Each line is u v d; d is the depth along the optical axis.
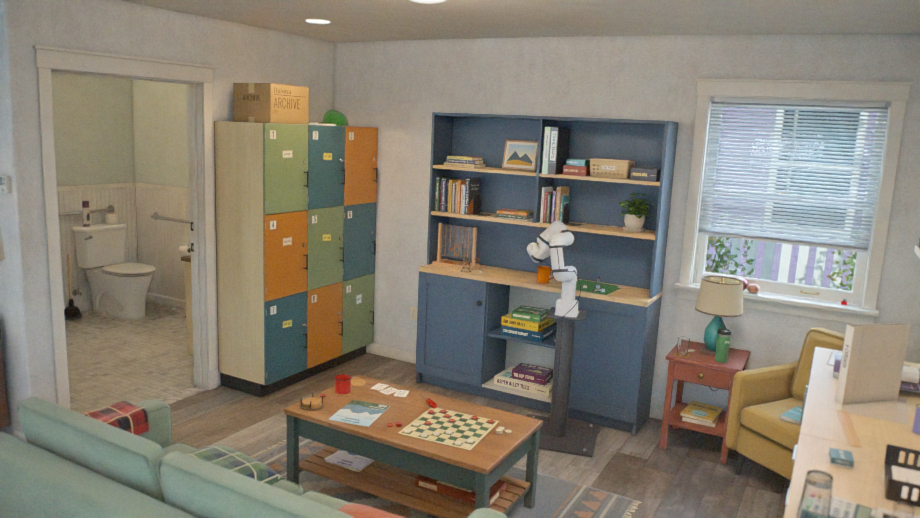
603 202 4.613
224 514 1.928
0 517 2.252
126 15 3.906
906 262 3.848
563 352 4.183
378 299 5.631
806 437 2.241
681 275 4.441
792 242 4.121
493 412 3.480
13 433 3.836
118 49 3.892
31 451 2.260
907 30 3.606
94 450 2.168
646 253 4.523
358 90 5.443
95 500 2.002
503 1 3.447
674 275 4.479
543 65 4.701
